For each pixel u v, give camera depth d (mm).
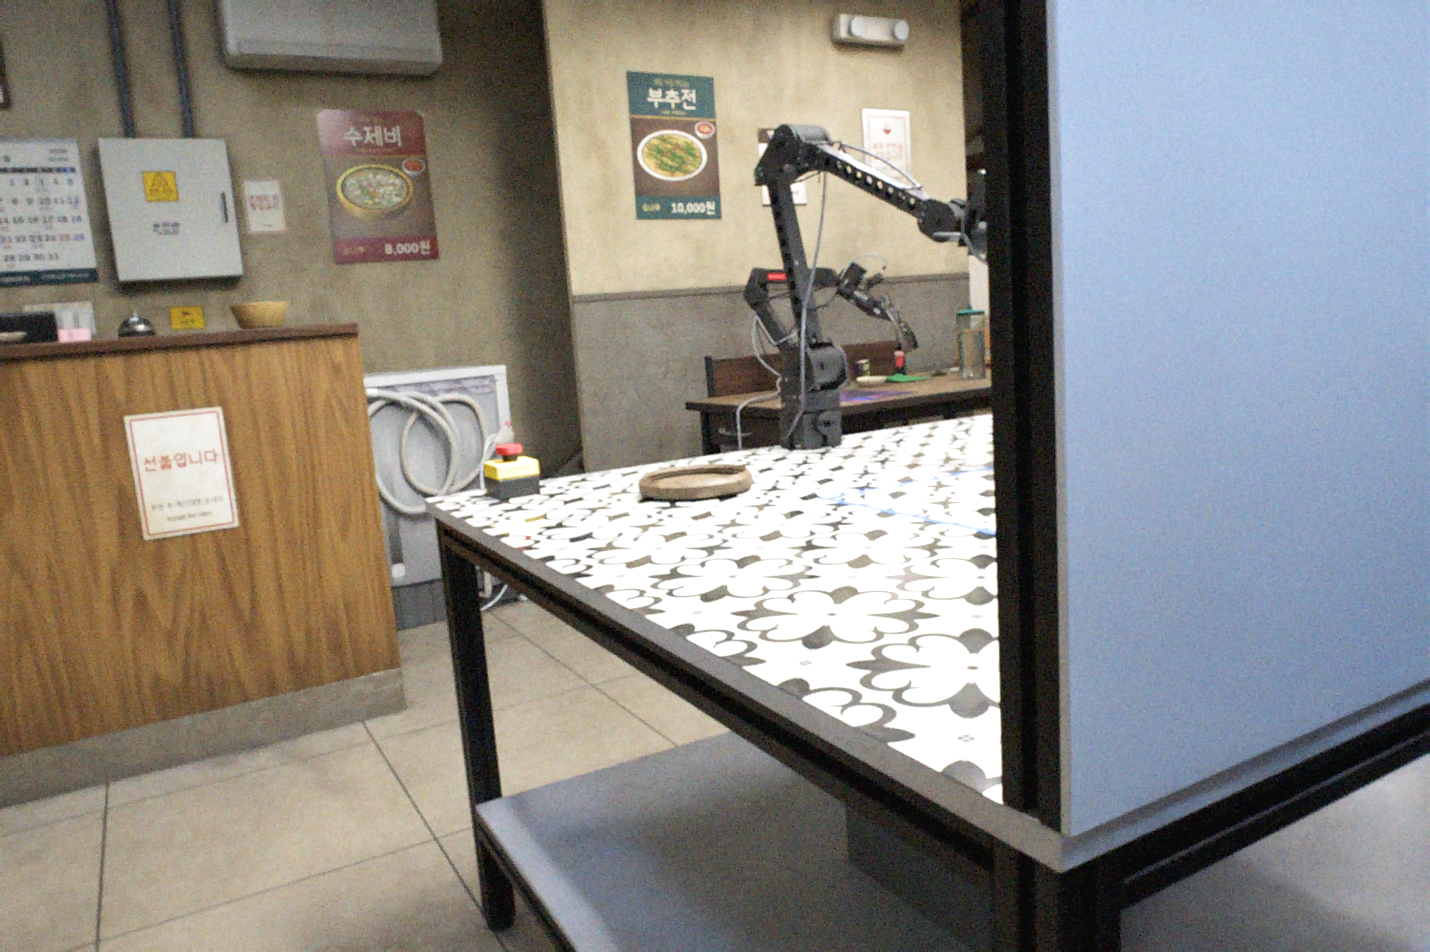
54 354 2245
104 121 3618
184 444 2405
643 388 3756
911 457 1670
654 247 3720
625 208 3647
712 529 1224
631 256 3678
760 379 3599
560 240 4517
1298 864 1305
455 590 1595
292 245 3974
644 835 1513
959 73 4341
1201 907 1232
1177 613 494
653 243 3716
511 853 1488
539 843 1511
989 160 458
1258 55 478
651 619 875
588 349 3631
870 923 1255
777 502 1365
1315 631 554
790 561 1040
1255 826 575
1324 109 508
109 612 2367
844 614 848
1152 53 443
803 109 3972
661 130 3680
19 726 2300
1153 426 470
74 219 3600
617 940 1258
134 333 2356
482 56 4259
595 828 1545
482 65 4264
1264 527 521
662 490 1422
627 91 3602
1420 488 592
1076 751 469
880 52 4125
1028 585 485
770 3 3849
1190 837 559
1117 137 438
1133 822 505
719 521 1268
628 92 3601
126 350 2317
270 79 3871
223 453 2450
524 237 4434
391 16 3876
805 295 1835
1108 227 442
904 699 657
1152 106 447
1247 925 1190
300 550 2565
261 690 2554
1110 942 523
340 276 4076
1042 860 492
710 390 3488
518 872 1462
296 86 3919
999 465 480
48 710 2325
